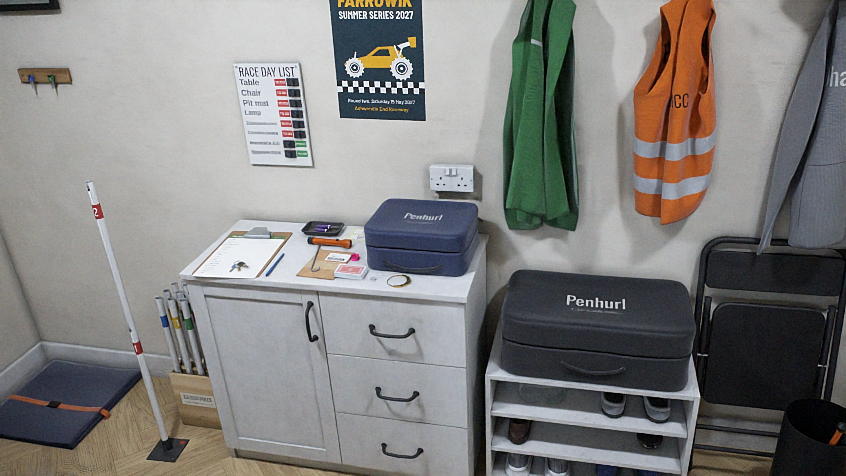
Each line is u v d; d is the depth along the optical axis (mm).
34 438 2621
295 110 2229
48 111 2489
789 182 1847
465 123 2128
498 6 1945
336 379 2176
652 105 1859
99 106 2425
